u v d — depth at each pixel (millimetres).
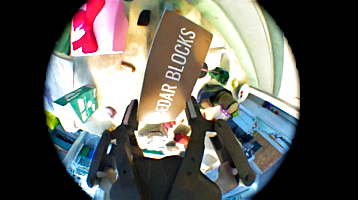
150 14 130
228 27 141
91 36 63
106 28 71
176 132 348
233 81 284
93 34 66
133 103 86
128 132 65
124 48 150
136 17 126
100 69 159
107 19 64
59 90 121
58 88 117
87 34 58
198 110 75
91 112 164
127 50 162
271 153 1167
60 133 875
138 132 295
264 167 1122
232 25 129
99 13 53
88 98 144
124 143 51
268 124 661
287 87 118
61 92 126
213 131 57
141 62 186
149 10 124
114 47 96
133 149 54
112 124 247
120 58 165
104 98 198
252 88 362
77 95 106
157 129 297
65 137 953
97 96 188
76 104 101
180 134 317
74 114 95
